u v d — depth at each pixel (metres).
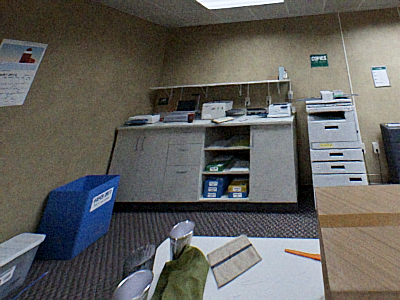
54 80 1.931
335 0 2.821
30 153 1.720
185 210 2.131
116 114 2.512
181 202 2.175
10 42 1.665
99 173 2.250
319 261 0.657
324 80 2.963
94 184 2.054
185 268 0.641
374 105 2.754
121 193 2.214
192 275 0.606
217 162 2.348
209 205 2.133
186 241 0.661
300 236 1.688
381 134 2.615
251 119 2.455
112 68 2.517
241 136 2.728
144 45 3.054
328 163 2.031
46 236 1.668
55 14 1.988
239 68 3.198
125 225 1.953
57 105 1.935
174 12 2.912
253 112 2.792
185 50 3.441
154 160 2.299
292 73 3.061
